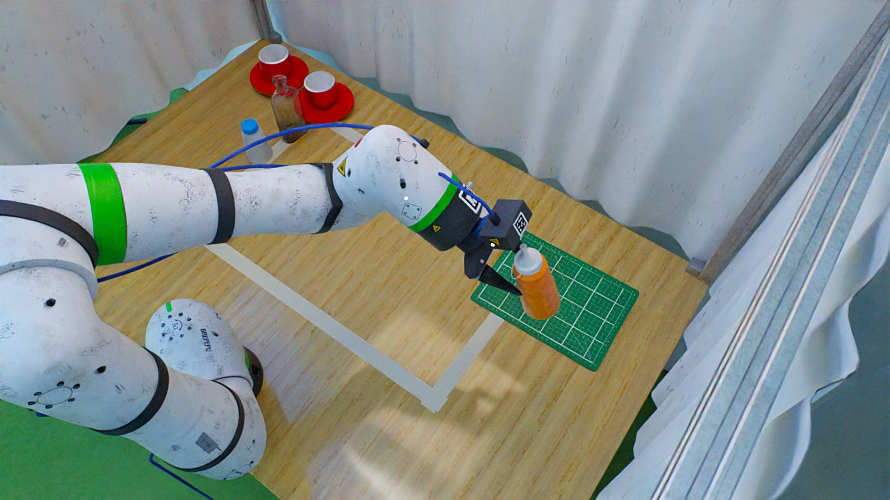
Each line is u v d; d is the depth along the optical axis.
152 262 0.859
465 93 1.468
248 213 0.831
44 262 0.619
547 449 1.153
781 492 0.318
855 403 1.471
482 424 1.176
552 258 1.377
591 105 1.258
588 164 1.362
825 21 0.886
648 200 1.346
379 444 1.153
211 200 0.791
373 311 1.301
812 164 0.983
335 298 1.316
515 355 1.253
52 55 1.308
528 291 0.941
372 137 0.826
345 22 1.538
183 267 1.350
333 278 1.342
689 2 0.989
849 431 1.417
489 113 1.458
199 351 0.979
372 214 0.915
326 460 1.135
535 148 1.436
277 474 1.120
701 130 1.145
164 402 0.732
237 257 1.367
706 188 1.252
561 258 1.377
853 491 1.243
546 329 1.283
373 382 1.217
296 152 1.534
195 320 1.012
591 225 1.431
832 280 0.468
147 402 0.701
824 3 0.871
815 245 0.409
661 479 0.343
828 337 0.389
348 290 1.327
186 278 1.336
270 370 1.227
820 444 1.533
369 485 1.113
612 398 1.209
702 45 1.014
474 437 1.163
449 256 1.378
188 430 0.792
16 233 0.620
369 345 1.259
